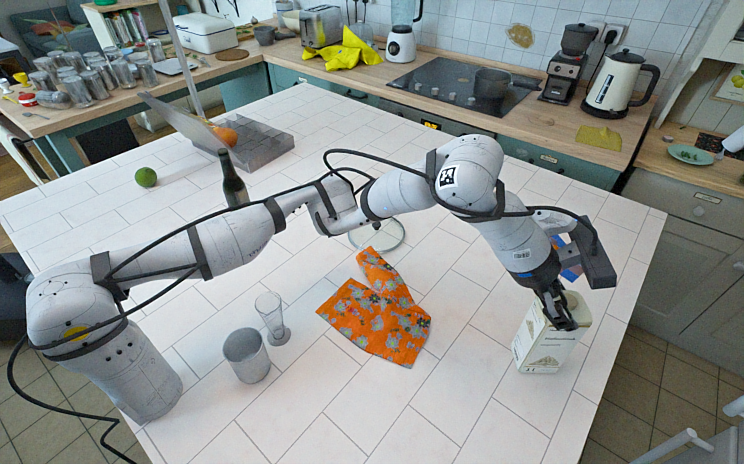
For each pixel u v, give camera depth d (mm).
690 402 1519
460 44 1984
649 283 1605
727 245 1342
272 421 652
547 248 507
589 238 520
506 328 790
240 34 2328
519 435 634
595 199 1125
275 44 2235
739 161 1352
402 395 685
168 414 661
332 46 2096
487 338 773
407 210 533
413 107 1680
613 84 1412
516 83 1519
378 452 615
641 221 1048
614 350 752
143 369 579
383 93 1723
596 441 1411
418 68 1901
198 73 1872
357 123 1504
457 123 1566
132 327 554
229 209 526
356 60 1906
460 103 1580
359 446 622
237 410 666
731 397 1534
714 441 865
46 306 442
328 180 661
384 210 556
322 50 2033
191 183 1193
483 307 831
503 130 1454
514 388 694
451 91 1677
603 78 1435
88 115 1558
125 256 528
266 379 708
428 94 1653
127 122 2699
